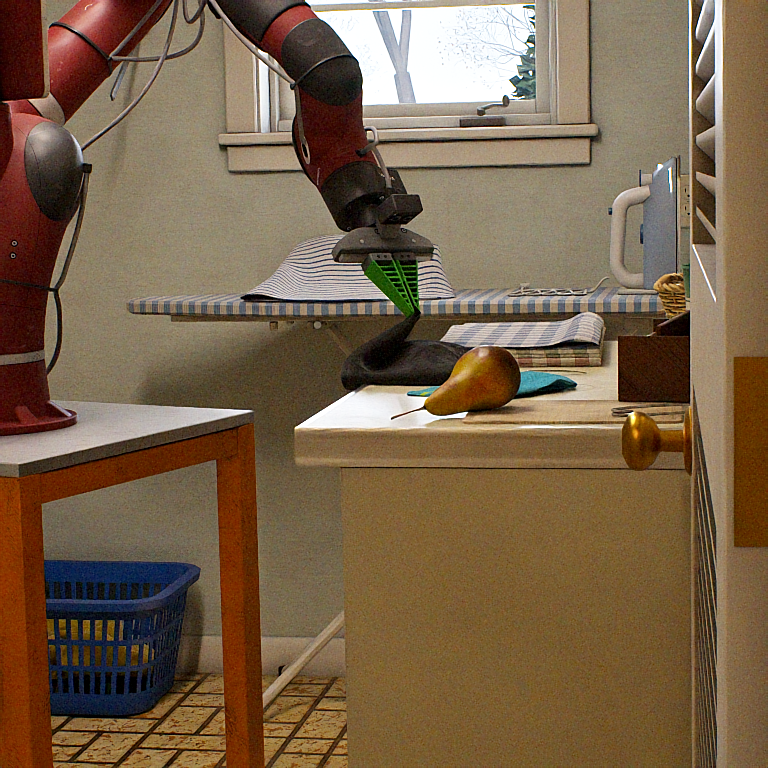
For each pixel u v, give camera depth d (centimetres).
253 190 429.9
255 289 392.9
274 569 439.7
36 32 221.6
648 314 385.1
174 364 438.1
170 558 443.8
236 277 433.0
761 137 85.5
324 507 435.8
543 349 241.8
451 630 190.5
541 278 420.9
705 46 130.5
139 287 437.4
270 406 435.3
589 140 414.4
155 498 442.7
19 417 228.1
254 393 435.6
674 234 385.3
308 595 439.0
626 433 170.7
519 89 1896.1
